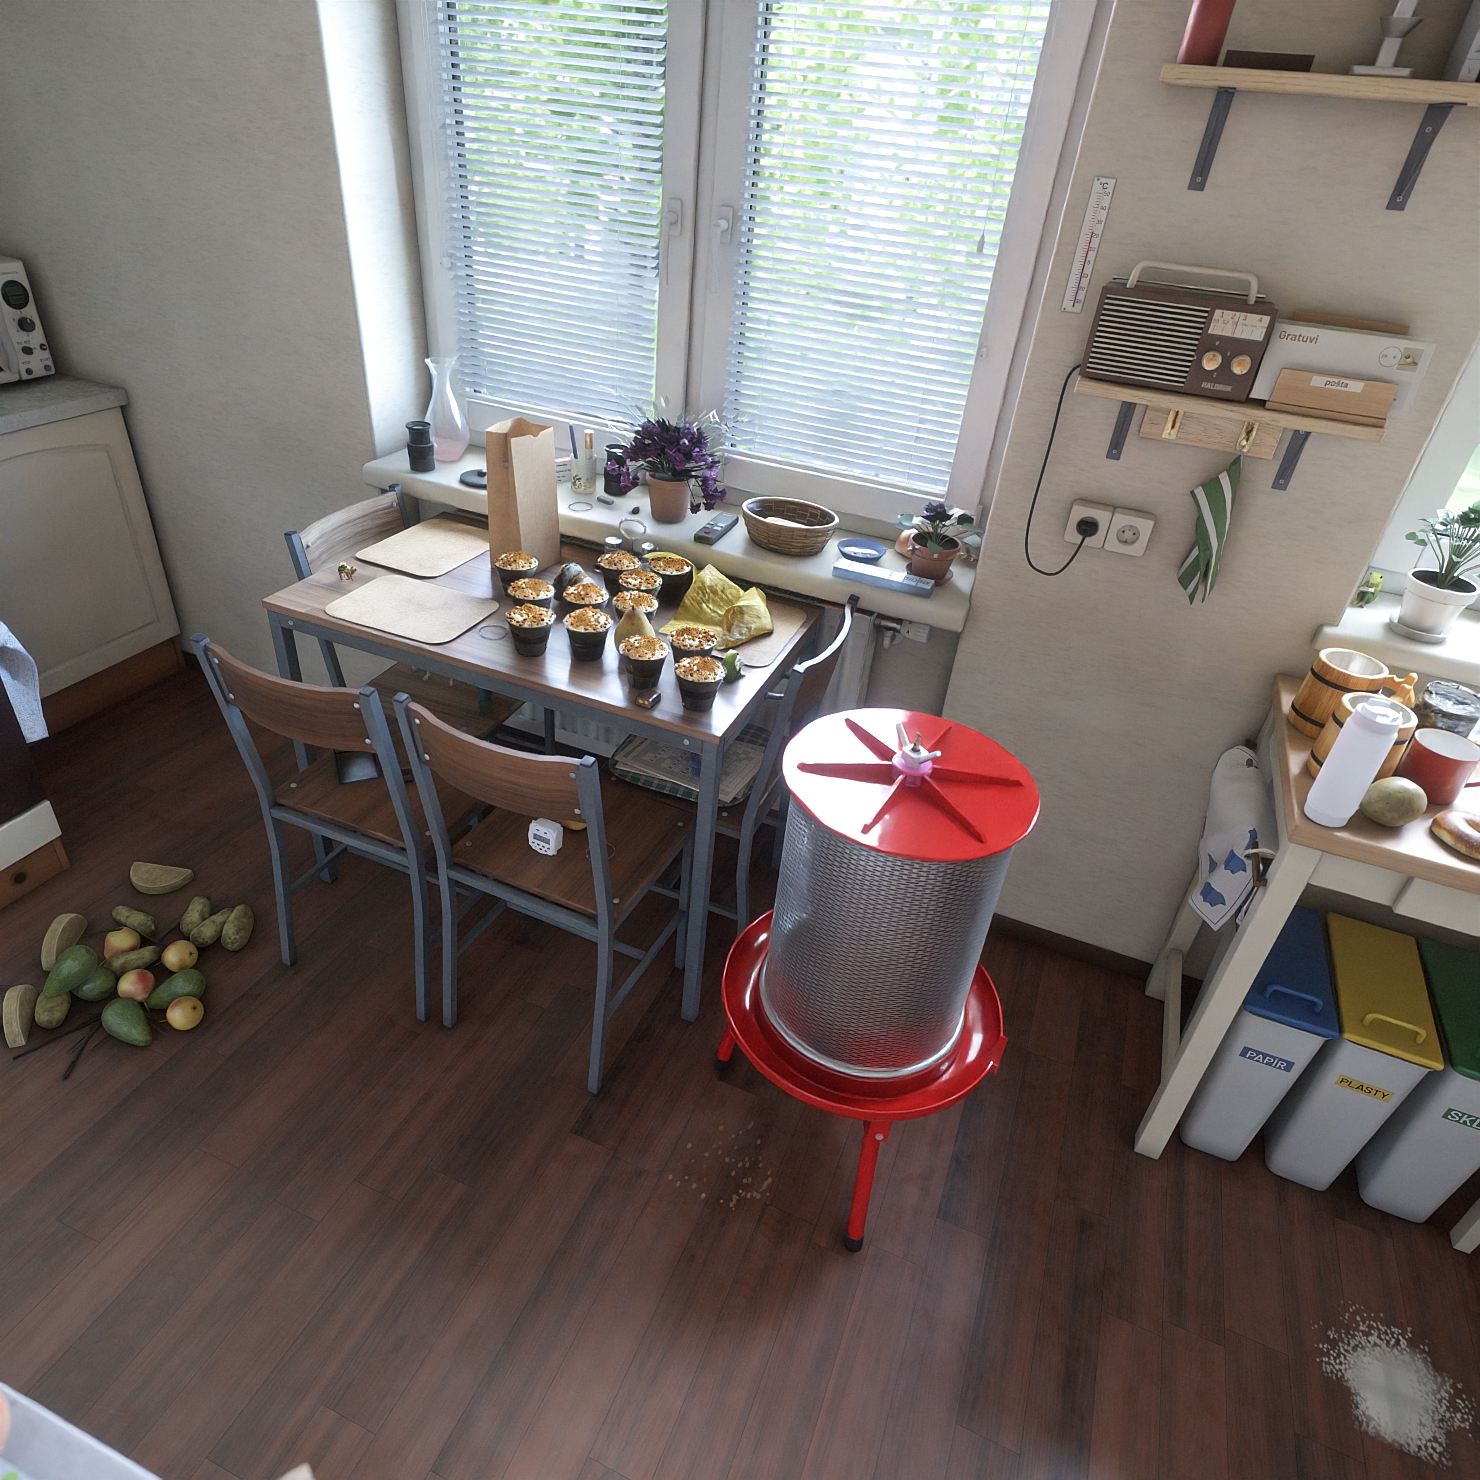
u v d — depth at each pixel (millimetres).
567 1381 1530
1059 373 1772
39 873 2298
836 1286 1684
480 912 2347
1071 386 1775
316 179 2145
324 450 2506
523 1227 1723
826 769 1485
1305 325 1558
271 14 2006
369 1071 1959
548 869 1855
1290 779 1573
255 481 2649
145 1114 1846
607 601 2099
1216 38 1387
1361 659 1676
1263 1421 1572
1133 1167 1924
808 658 2207
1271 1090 1820
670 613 2076
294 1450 1432
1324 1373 1641
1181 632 1914
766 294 2083
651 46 1940
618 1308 1625
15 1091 1866
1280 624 1839
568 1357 1558
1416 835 1469
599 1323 1603
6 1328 1536
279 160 2157
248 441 2589
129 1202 1708
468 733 2208
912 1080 1622
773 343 2139
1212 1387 1606
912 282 1971
